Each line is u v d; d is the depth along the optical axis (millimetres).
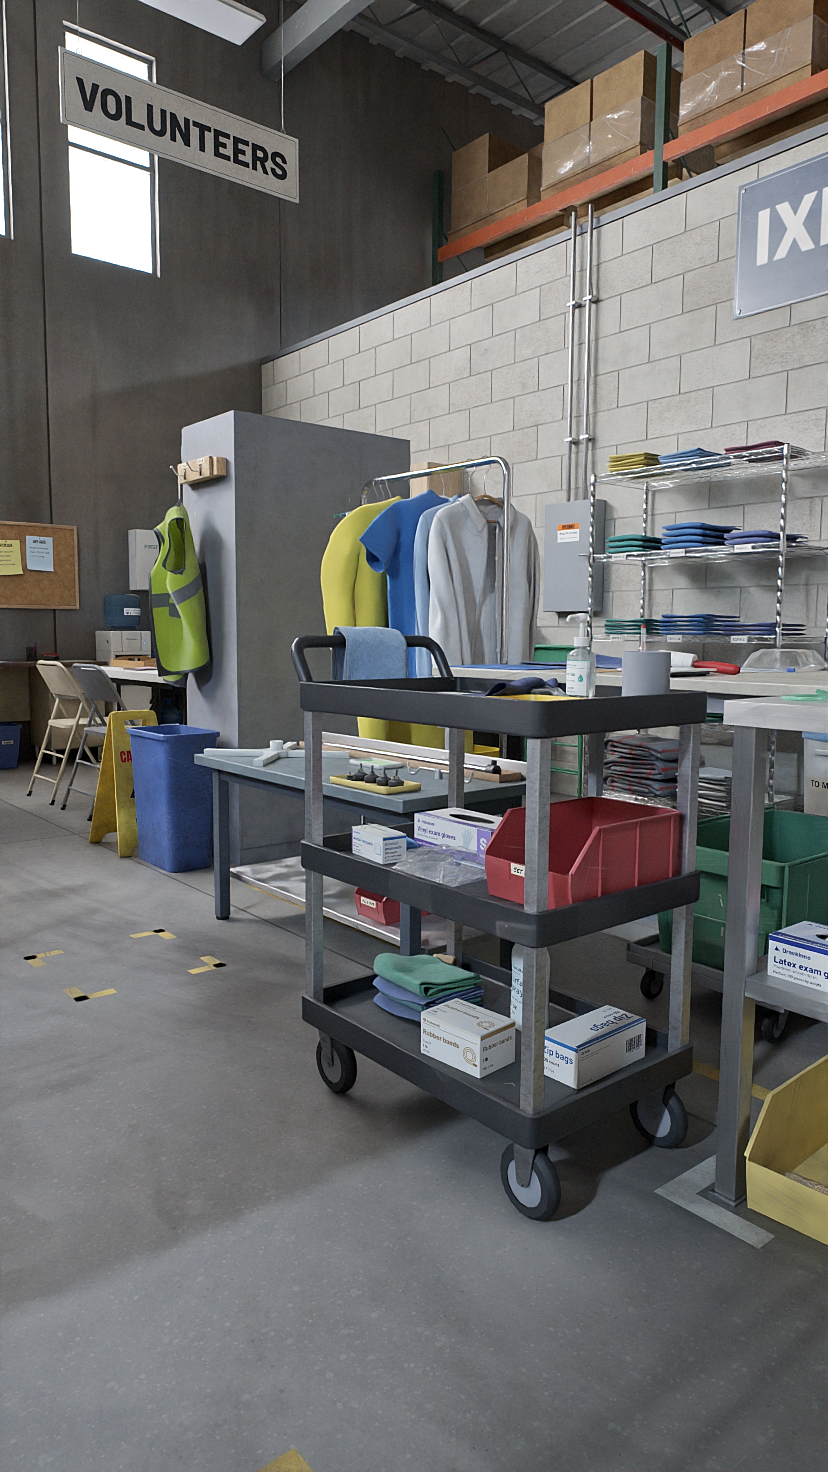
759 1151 1623
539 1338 1314
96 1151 1778
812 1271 1456
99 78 3820
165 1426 1165
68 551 7147
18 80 6664
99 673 4818
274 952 2884
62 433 7061
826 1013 1479
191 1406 1196
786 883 2180
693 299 4847
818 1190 1568
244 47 7714
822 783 4056
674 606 5049
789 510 4523
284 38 7542
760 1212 1599
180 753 3762
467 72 8198
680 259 4891
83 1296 1391
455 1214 1593
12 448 6847
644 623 4699
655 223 4992
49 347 6950
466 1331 1327
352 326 7032
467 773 2692
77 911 3291
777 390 4531
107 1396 1210
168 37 7312
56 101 6836
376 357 6853
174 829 3792
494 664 3100
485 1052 1719
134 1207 1607
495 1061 1742
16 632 6973
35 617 7050
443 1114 1923
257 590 3881
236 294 7854
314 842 1967
